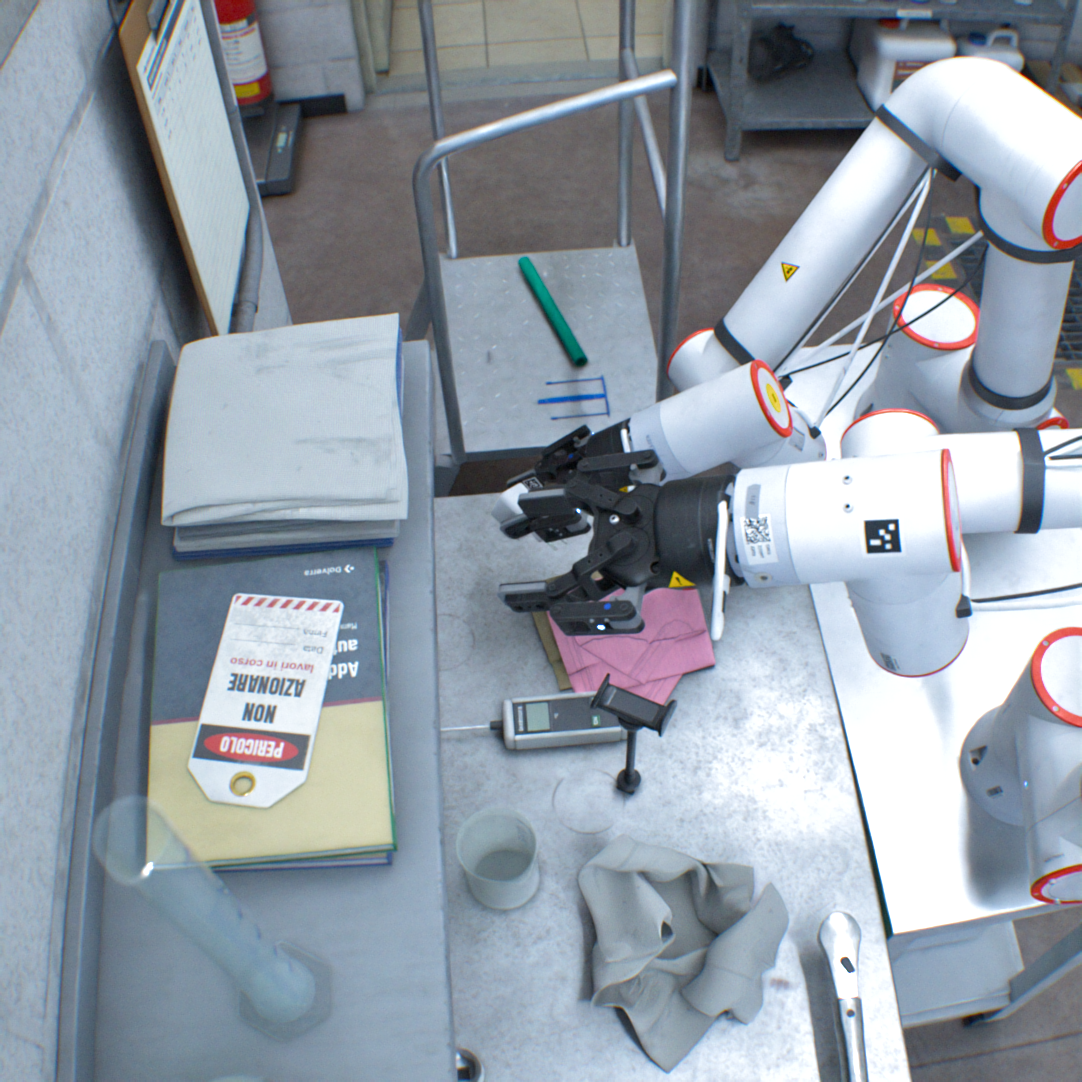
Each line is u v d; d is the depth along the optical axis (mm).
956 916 1148
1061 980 1869
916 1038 1830
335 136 3375
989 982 1672
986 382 1236
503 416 2006
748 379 1057
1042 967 1541
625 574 769
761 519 721
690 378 1218
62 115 682
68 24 684
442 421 2004
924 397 1376
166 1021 600
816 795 1161
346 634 721
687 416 1086
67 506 683
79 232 718
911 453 708
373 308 2905
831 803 1155
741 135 3317
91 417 734
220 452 777
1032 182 938
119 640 727
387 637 738
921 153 1035
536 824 1153
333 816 650
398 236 3072
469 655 1270
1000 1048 1806
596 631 774
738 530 727
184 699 696
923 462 692
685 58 1340
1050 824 1010
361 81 3439
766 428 1060
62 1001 576
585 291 2188
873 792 1237
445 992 612
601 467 829
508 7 3827
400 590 769
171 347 930
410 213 3130
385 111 3445
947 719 1285
